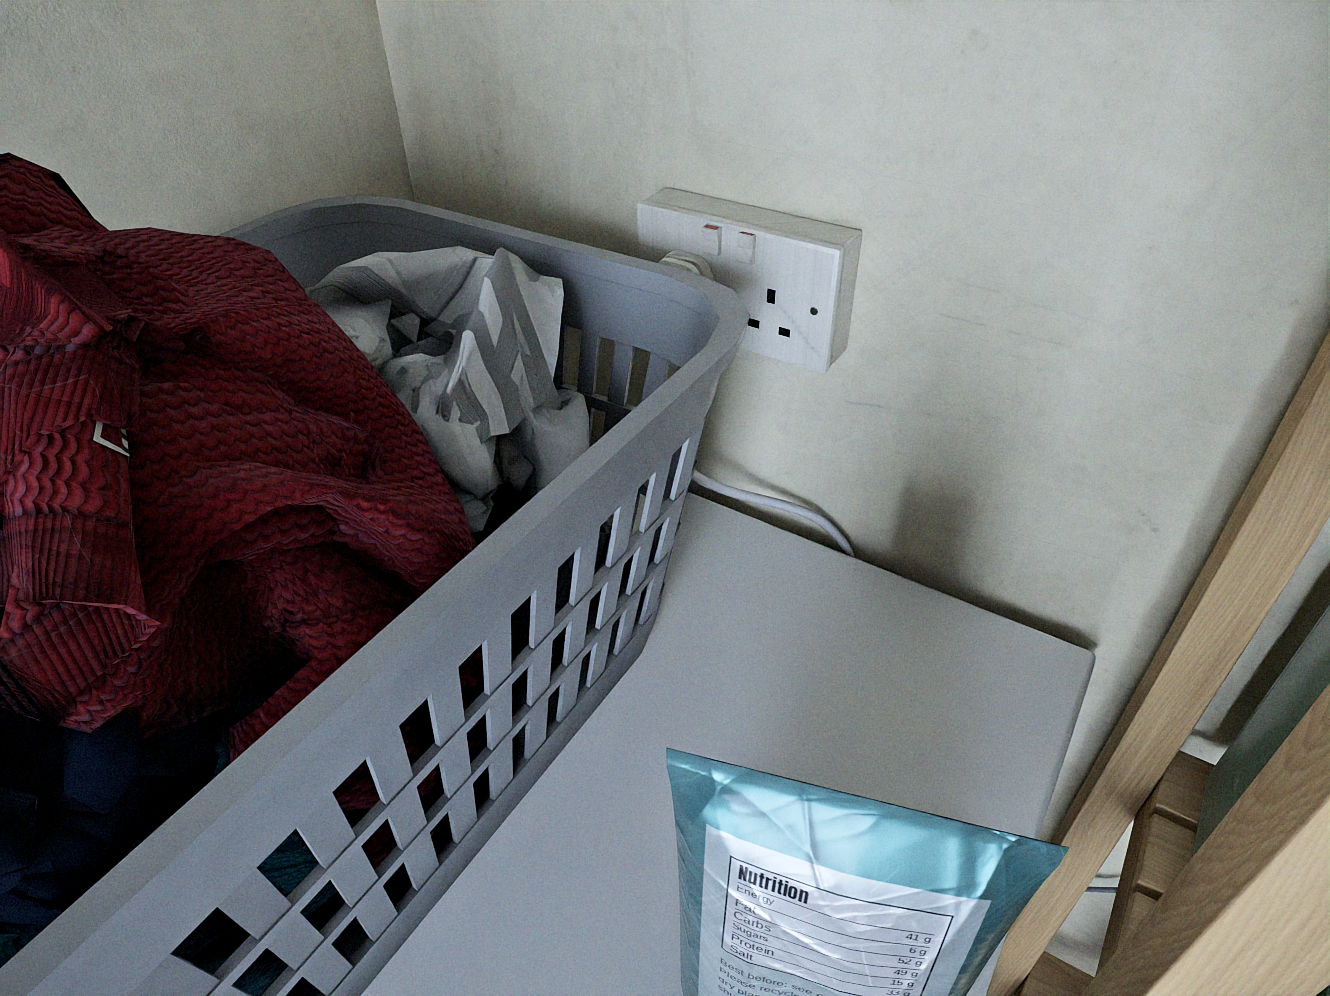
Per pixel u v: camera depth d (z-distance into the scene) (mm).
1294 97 368
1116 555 545
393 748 325
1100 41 397
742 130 524
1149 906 487
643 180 585
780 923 299
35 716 272
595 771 505
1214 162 399
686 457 472
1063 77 414
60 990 209
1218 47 374
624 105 560
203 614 334
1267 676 532
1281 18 356
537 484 485
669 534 509
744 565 638
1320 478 393
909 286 521
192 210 563
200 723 322
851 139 490
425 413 429
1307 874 206
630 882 453
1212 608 460
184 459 306
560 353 569
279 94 587
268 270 388
